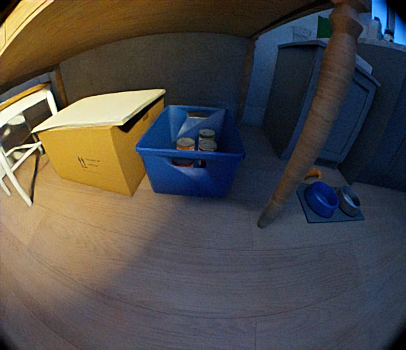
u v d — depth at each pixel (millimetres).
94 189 519
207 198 525
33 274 224
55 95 902
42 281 224
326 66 135
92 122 325
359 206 426
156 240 401
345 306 205
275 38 602
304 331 193
